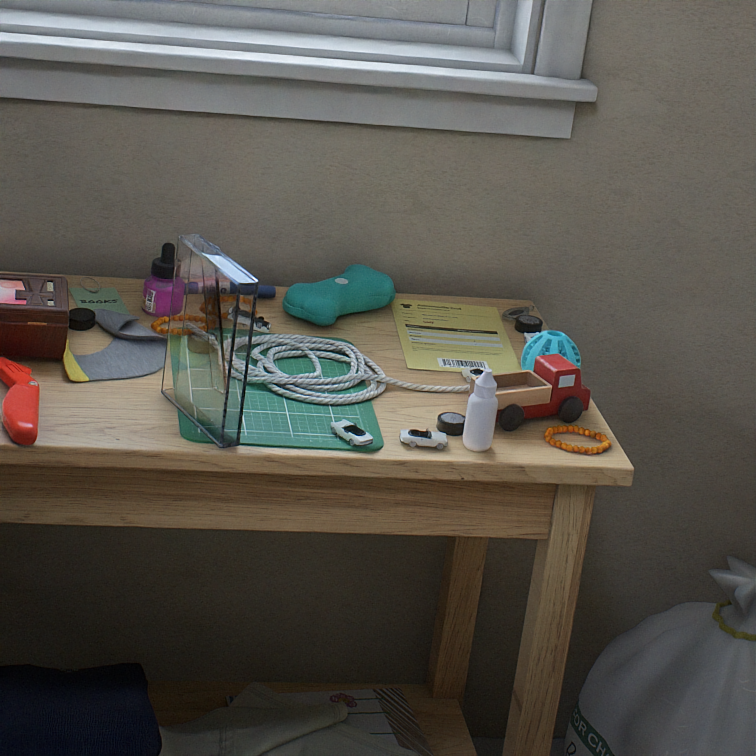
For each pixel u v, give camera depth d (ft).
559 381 7.731
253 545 9.113
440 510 7.527
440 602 9.151
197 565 9.090
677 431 9.347
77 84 8.320
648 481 9.394
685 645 8.598
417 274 8.885
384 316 8.558
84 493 7.244
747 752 8.250
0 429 7.111
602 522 9.411
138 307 8.300
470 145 8.759
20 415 7.069
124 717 7.990
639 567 9.517
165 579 9.081
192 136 8.518
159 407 7.445
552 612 7.718
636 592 9.553
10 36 8.185
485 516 7.569
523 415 7.655
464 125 8.682
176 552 9.053
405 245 8.836
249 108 8.484
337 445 7.322
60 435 7.128
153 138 8.489
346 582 9.254
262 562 9.146
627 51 8.769
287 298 8.363
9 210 8.463
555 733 9.693
